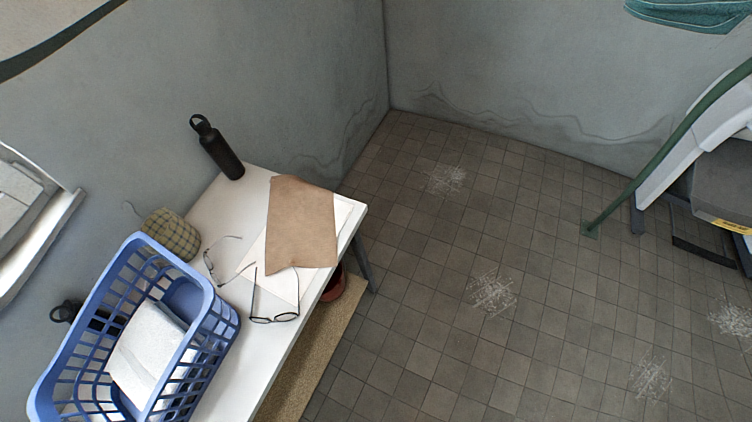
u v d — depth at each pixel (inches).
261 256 31.29
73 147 20.43
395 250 65.95
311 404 50.79
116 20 19.58
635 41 42.01
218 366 25.14
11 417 19.29
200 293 29.62
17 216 18.97
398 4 62.50
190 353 22.51
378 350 54.95
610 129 61.01
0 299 16.49
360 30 59.98
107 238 26.53
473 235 65.48
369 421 48.19
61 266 21.75
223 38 31.82
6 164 17.32
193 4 26.19
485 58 64.26
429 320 56.82
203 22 28.40
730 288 46.96
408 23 65.72
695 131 39.47
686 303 47.86
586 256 58.80
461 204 70.29
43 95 16.37
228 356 25.87
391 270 63.52
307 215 33.39
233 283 30.01
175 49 26.81
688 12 14.91
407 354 53.88
